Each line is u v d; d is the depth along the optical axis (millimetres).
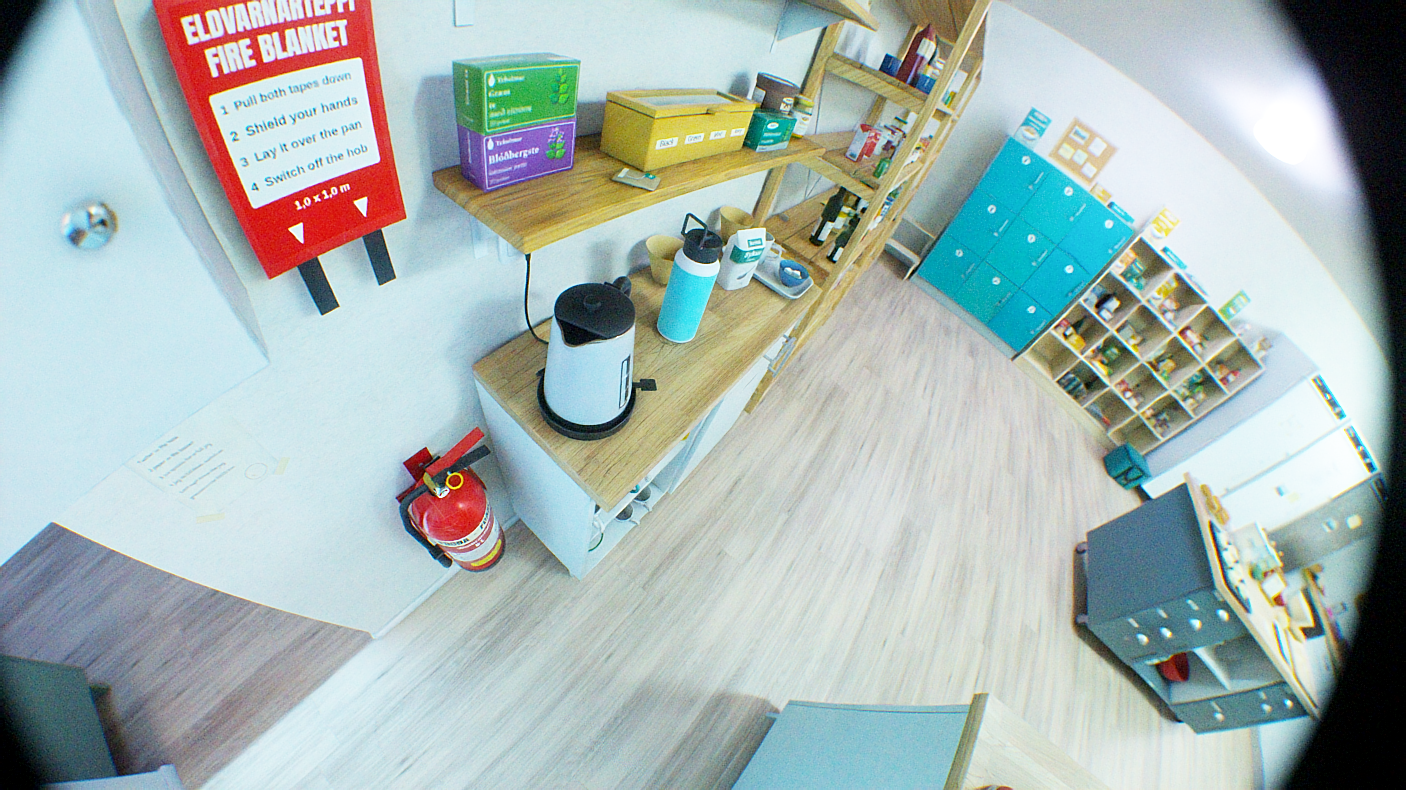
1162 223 1692
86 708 431
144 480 282
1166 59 965
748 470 1758
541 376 698
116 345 149
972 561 1681
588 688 1115
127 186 117
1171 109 1375
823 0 521
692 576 1421
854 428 2057
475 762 897
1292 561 1249
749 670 1241
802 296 1082
